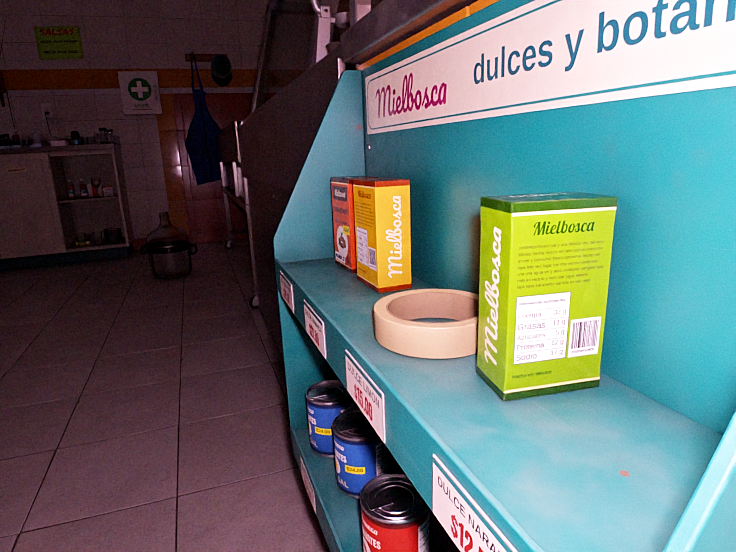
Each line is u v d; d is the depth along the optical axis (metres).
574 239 0.259
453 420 0.261
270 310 1.953
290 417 0.726
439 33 0.444
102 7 3.674
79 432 1.339
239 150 2.135
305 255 0.676
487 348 0.292
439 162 0.476
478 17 0.383
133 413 1.436
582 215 0.256
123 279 3.124
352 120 0.655
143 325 2.220
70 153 3.505
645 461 0.218
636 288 0.274
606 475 0.210
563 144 0.315
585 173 0.300
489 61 0.377
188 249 3.108
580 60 0.291
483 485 0.199
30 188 3.444
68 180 3.606
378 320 0.364
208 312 2.376
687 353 0.248
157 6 3.808
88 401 1.517
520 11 0.335
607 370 0.303
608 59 0.271
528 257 0.256
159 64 3.912
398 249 0.498
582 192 0.286
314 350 0.715
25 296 2.803
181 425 1.363
